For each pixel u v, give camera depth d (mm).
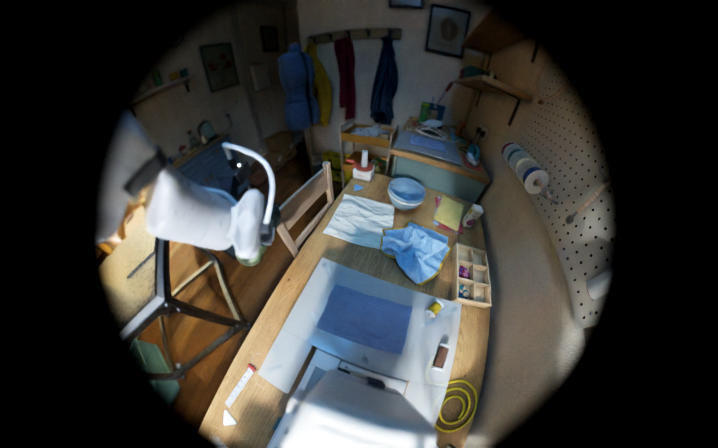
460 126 865
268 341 313
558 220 196
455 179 650
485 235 553
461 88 868
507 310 298
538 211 267
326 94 1287
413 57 833
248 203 173
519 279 297
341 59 952
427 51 755
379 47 849
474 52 607
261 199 186
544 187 208
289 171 2189
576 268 128
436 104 965
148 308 270
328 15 688
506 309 303
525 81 283
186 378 508
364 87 1171
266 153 2277
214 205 142
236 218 169
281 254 1316
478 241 519
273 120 2116
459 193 690
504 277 364
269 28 1087
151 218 77
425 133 831
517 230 360
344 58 928
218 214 147
